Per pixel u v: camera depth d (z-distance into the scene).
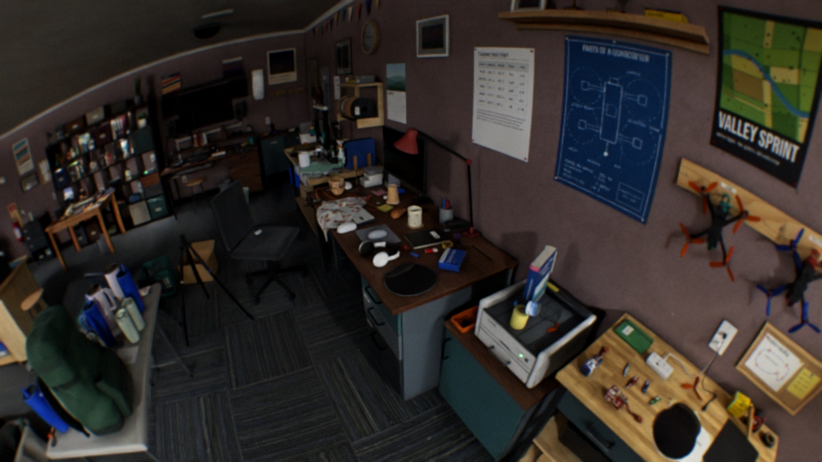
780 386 0.369
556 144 1.185
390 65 2.183
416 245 1.700
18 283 1.223
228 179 4.427
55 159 2.508
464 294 1.482
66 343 0.512
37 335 0.415
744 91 0.410
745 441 0.388
